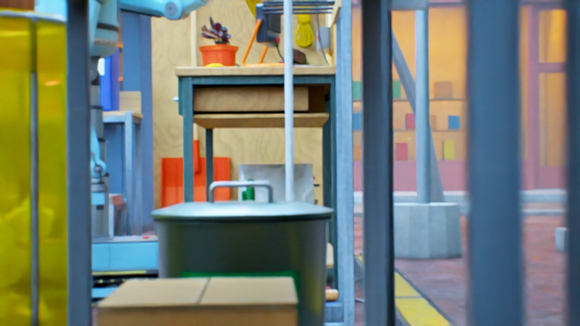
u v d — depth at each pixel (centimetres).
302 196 484.8
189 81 424.7
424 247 671.6
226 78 425.2
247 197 454.3
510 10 80.8
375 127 196.3
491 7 80.8
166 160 615.7
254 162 618.5
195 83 425.1
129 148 581.2
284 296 157.8
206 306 150.1
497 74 80.8
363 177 196.3
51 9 462.6
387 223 255.1
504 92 80.8
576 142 70.5
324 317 229.2
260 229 216.5
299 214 218.5
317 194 618.5
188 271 219.2
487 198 80.7
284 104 430.0
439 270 595.8
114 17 471.9
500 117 80.7
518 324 80.6
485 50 80.8
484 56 80.8
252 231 216.2
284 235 218.3
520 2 80.9
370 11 196.5
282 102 430.0
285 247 218.4
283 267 218.3
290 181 380.5
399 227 679.5
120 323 149.6
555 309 433.3
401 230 678.3
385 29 255.5
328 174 541.2
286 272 218.6
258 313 150.1
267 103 430.0
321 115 428.4
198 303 155.3
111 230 544.8
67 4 196.2
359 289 506.3
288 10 381.0
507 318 80.6
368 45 196.4
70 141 195.9
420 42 690.4
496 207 80.7
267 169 490.3
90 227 197.3
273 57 619.1
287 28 381.0
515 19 80.8
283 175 488.5
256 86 430.3
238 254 216.1
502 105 80.8
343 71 373.0
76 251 195.8
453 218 679.9
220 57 454.1
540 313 421.9
